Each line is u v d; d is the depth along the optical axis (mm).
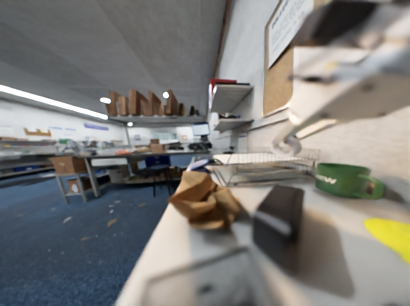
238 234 142
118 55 1589
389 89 78
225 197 182
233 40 1007
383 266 101
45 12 1061
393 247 117
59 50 1475
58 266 617
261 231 107
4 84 2188
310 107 102
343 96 81
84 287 520
